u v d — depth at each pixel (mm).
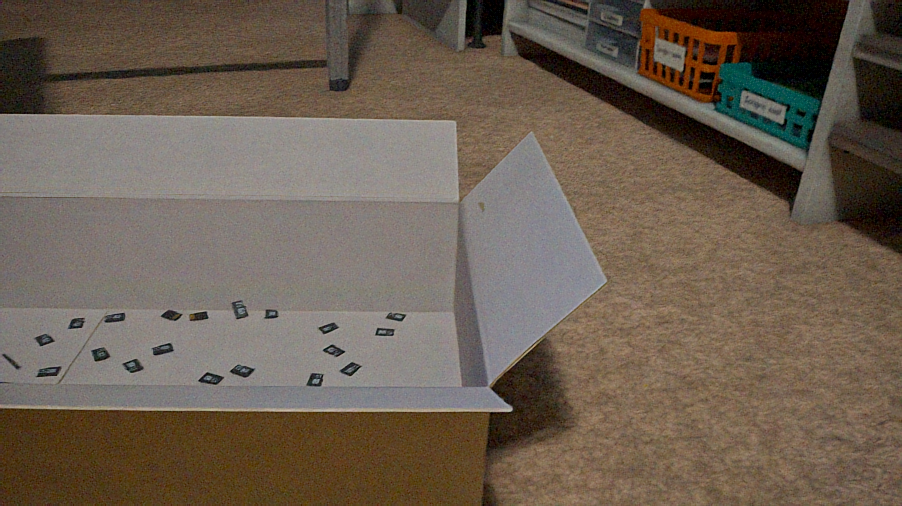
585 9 1298
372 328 585
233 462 369
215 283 589
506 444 474
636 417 503
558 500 431
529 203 456
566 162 965
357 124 599
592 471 454
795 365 565
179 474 372
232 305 592
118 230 562
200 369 529
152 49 1497
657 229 785
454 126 604
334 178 569
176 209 556
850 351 586
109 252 571
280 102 1169
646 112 1202
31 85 1219
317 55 1491
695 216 821
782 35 964
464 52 1571
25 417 350
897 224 826
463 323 514
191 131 585
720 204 857
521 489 438
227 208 558
